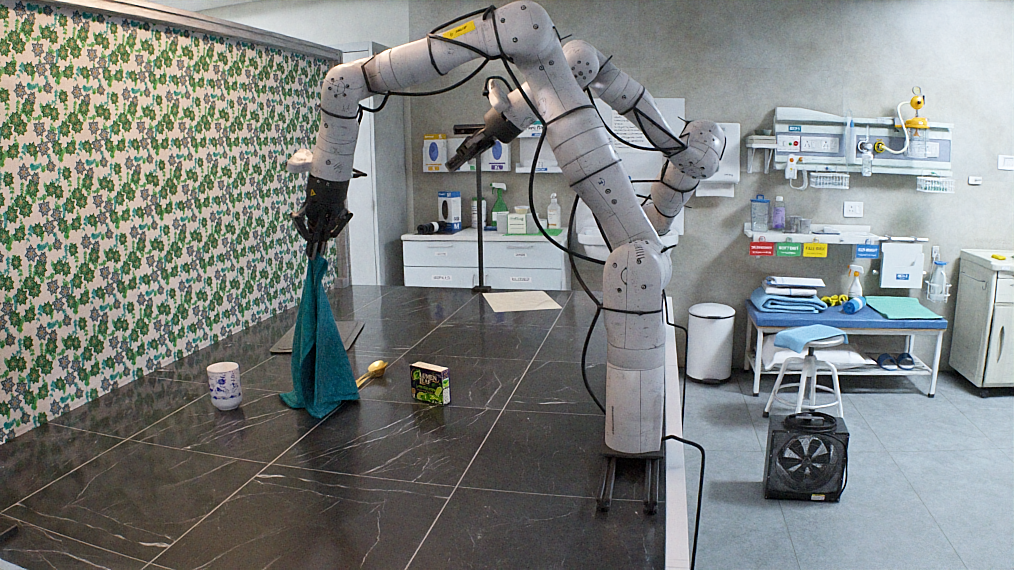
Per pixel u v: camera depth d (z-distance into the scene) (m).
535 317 2.060
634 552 0.828
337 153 1.158
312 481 1.030
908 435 2.943
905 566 1.939
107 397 1.369
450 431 1.229
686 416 3.370
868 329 3.387
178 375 1.532
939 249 3.671
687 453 2.947
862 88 3.600
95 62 1.312
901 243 3.717
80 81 1.274
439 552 0.840
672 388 1.432
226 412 1.310
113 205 1.411
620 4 3.796
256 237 2.019
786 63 3.668
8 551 0.752
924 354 3.803
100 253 1.376
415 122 4.177
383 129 3.854
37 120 1.166
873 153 3.604
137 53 1.445
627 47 3.838
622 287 1.018
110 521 0.867
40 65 1.156
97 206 1.360
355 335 1.863
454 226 4.016
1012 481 2.365
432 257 3.834
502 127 1.301
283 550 0.833
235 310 1.918
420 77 1.093
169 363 1.623
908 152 3.549
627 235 1.078
